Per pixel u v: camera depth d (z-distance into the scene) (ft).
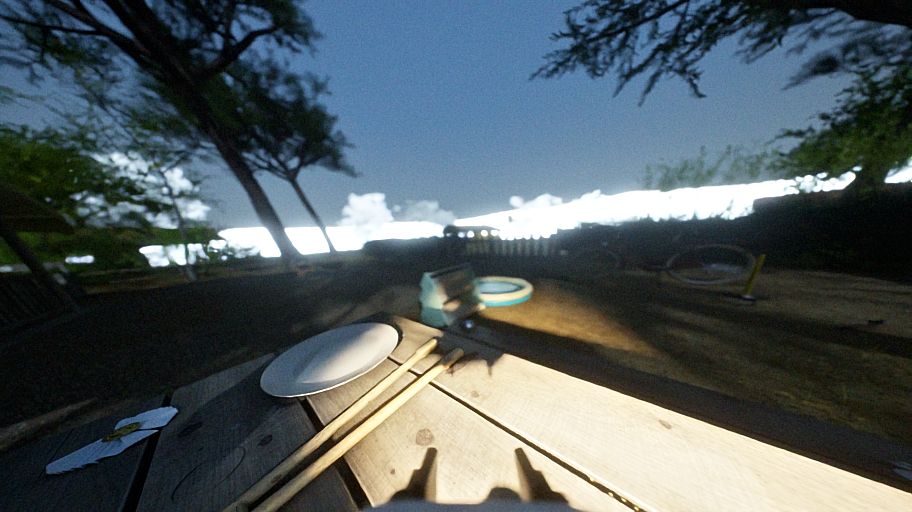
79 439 0.842
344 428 0.807
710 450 0.641
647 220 11.385
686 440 0.675
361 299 8.821
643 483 0.571
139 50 13.053
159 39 13.095
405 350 1.349
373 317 1.986
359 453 0.707
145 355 5.084
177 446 0.781
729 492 0.539
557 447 0.681
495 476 0.612
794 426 1.350
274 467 0.681
